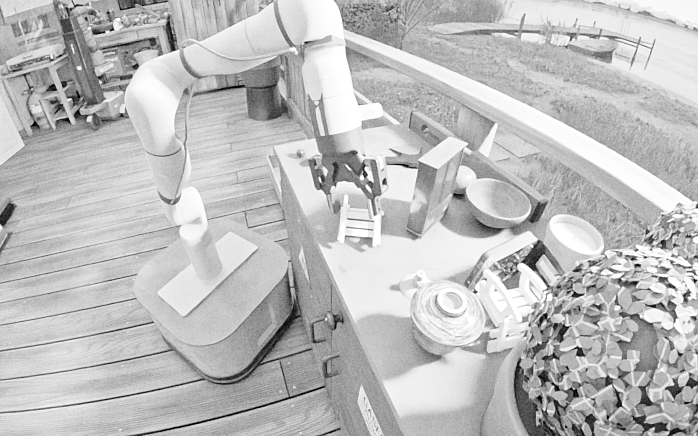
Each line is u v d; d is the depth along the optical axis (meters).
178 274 1.024
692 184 2.439
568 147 0.470
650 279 0.138
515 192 0.556
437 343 0.321
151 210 1.802
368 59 6.499
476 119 0.684
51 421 0.839
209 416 0.911
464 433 0.289
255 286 0.991
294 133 2.542
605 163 0.424
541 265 0.417
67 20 2.321
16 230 1.674
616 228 2.175
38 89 3.123
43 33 6.350
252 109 2.756
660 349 0.111
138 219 1.738
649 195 0.353
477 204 0.581
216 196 1.891
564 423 0.142
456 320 0.325
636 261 0.158
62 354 1.055
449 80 0.754
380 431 0.422
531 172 2.826
